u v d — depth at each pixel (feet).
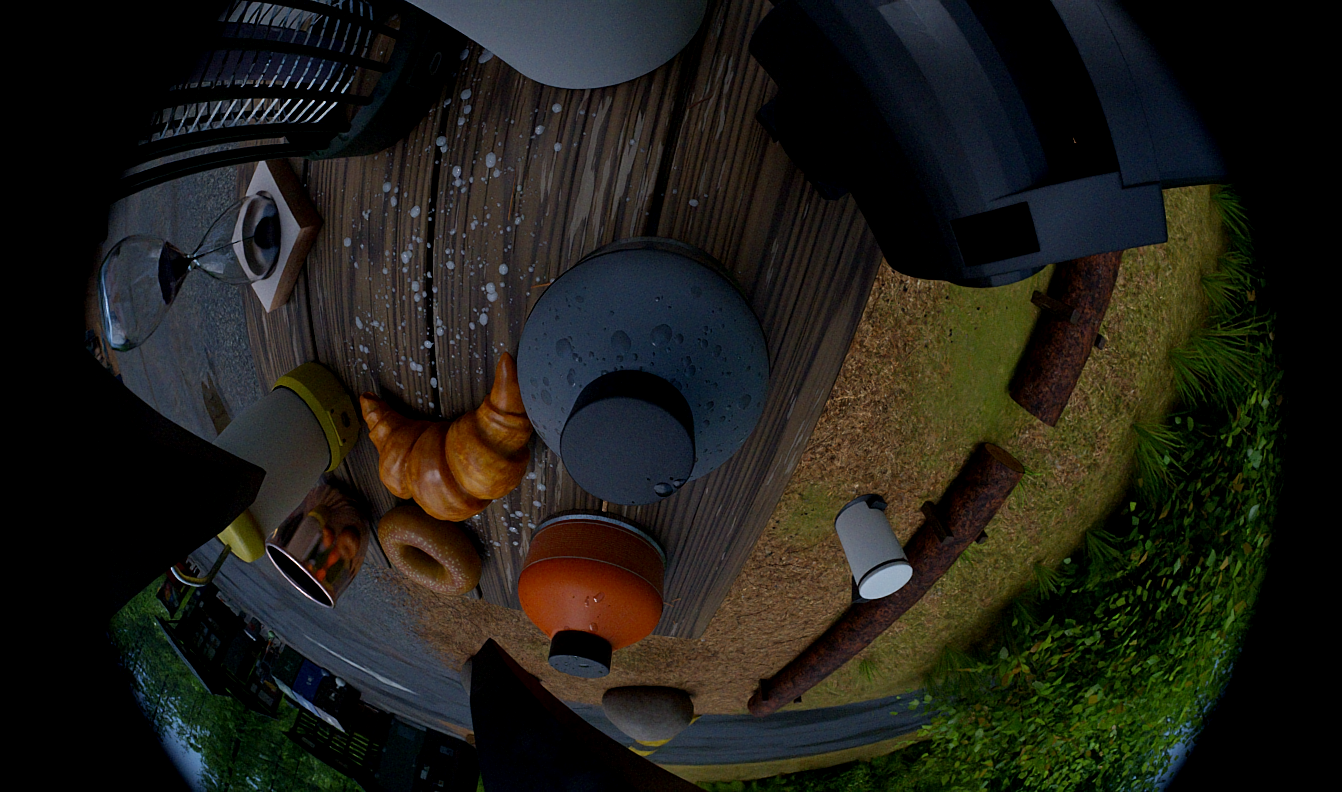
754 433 0.724
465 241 0.523
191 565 13.187
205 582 0.245
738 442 0.497
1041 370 2.374
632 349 0.380
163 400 2.806
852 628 4.479
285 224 0.388
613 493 0.387
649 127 0.444
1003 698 3.859
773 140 0.446
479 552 0.943
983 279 0.202
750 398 0.456
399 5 0.174
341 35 0.215
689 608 1.064
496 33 0.198
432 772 14.432
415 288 0.556
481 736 0.187
